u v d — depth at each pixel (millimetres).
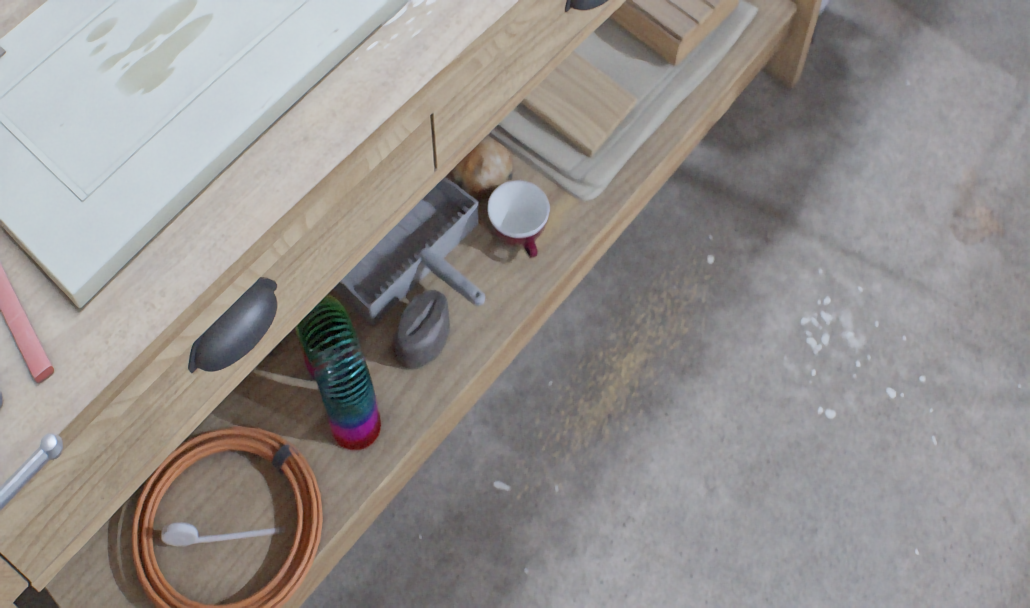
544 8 926
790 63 2035
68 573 1307
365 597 1510
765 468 1634
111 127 769
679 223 1890
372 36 850
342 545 1403
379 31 854
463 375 1485
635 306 1792
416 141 935
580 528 1576
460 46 845
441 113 947
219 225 744
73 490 758
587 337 1757
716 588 1528
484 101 1005
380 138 809
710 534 1574
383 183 925
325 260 909
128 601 1291
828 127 2027
